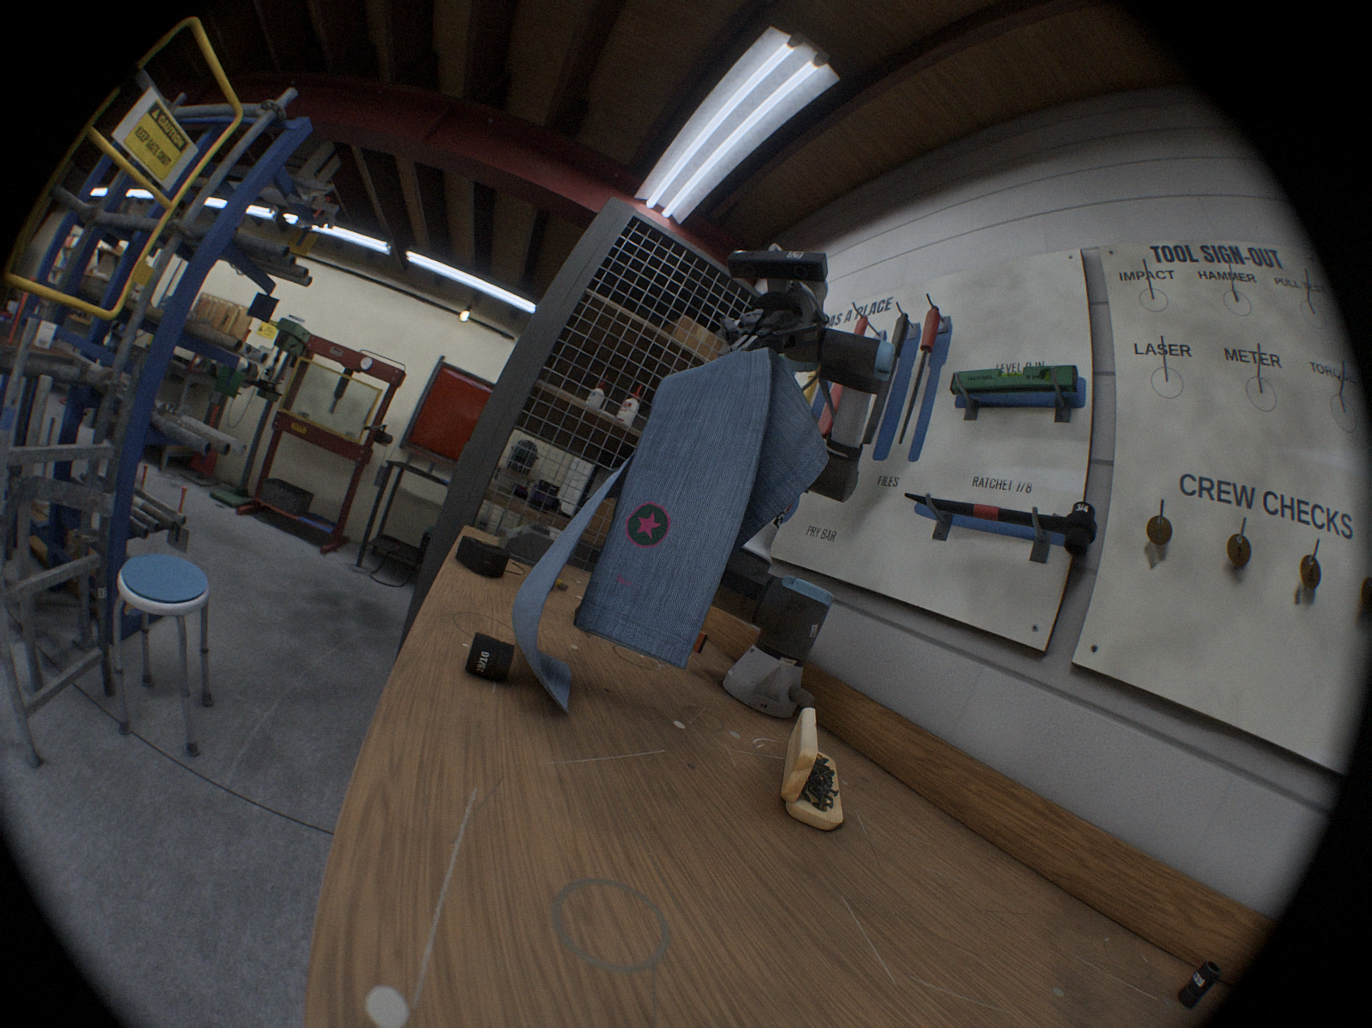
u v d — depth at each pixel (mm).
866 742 537
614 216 1083
